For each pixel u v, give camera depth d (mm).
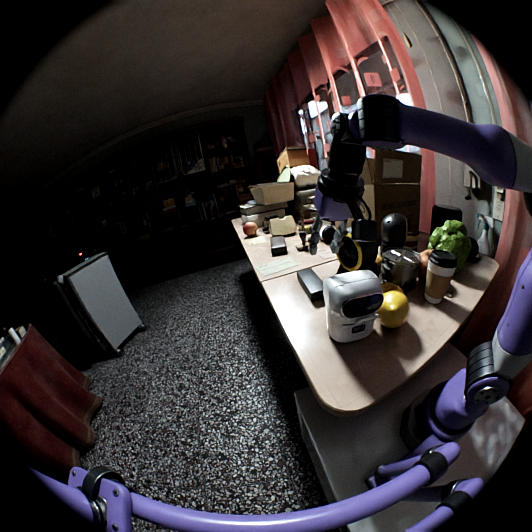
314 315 346
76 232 2072
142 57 595
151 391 894
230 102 2076
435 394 176
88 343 1347
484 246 415
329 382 212
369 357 229
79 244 2142
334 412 178
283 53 1035
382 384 183
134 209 2246
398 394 277
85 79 429
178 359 1165
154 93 1229
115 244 2170
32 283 2012
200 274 2568
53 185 1608
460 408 102
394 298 238
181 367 1094
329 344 274
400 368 193
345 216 247
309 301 390
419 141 97
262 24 582
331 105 1250
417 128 88
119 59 472
